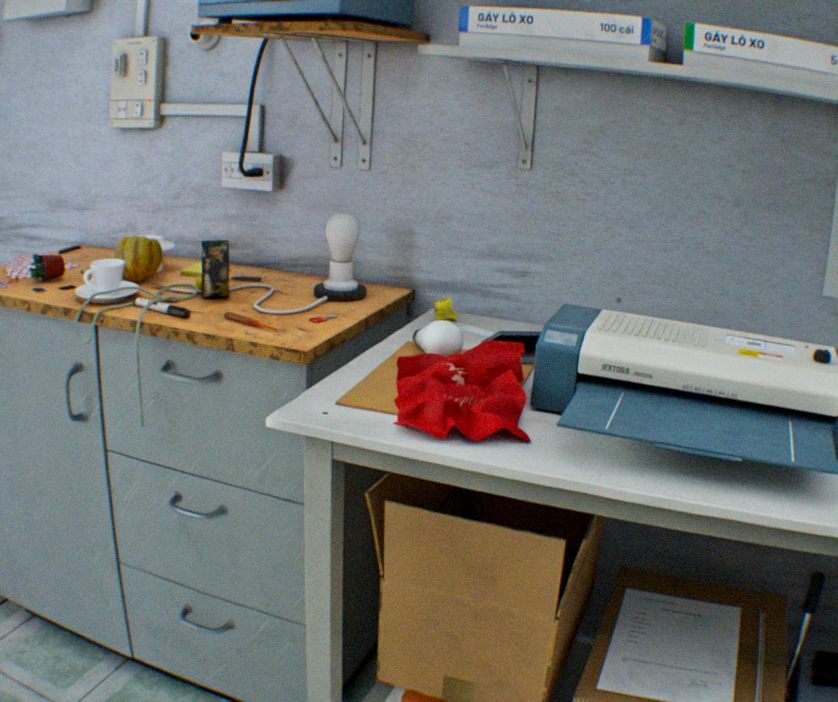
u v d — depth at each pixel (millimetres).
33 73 1876
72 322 1460
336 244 1541
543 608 1144
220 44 1680
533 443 1054
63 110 1868
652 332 1143
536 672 1178
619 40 1235
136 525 1541
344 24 1239
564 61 1220
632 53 1234
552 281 1577
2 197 2011
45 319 1485
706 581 1624
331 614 1178
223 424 1397
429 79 1552
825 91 1093
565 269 1562
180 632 1583
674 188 1452
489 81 1514
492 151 1549
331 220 1535
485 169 1563
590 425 984
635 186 1476
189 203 1807
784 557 1553
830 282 1392
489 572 1154
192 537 1495
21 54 1876
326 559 1149
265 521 1422
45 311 1452
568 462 1006
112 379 1462
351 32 1278
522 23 1290
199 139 1756
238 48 1668
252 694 1562
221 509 1440
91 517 1581
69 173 1908
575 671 1572
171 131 1776
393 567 1210
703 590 1460
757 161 1386
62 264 1594
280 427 1079
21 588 1751
